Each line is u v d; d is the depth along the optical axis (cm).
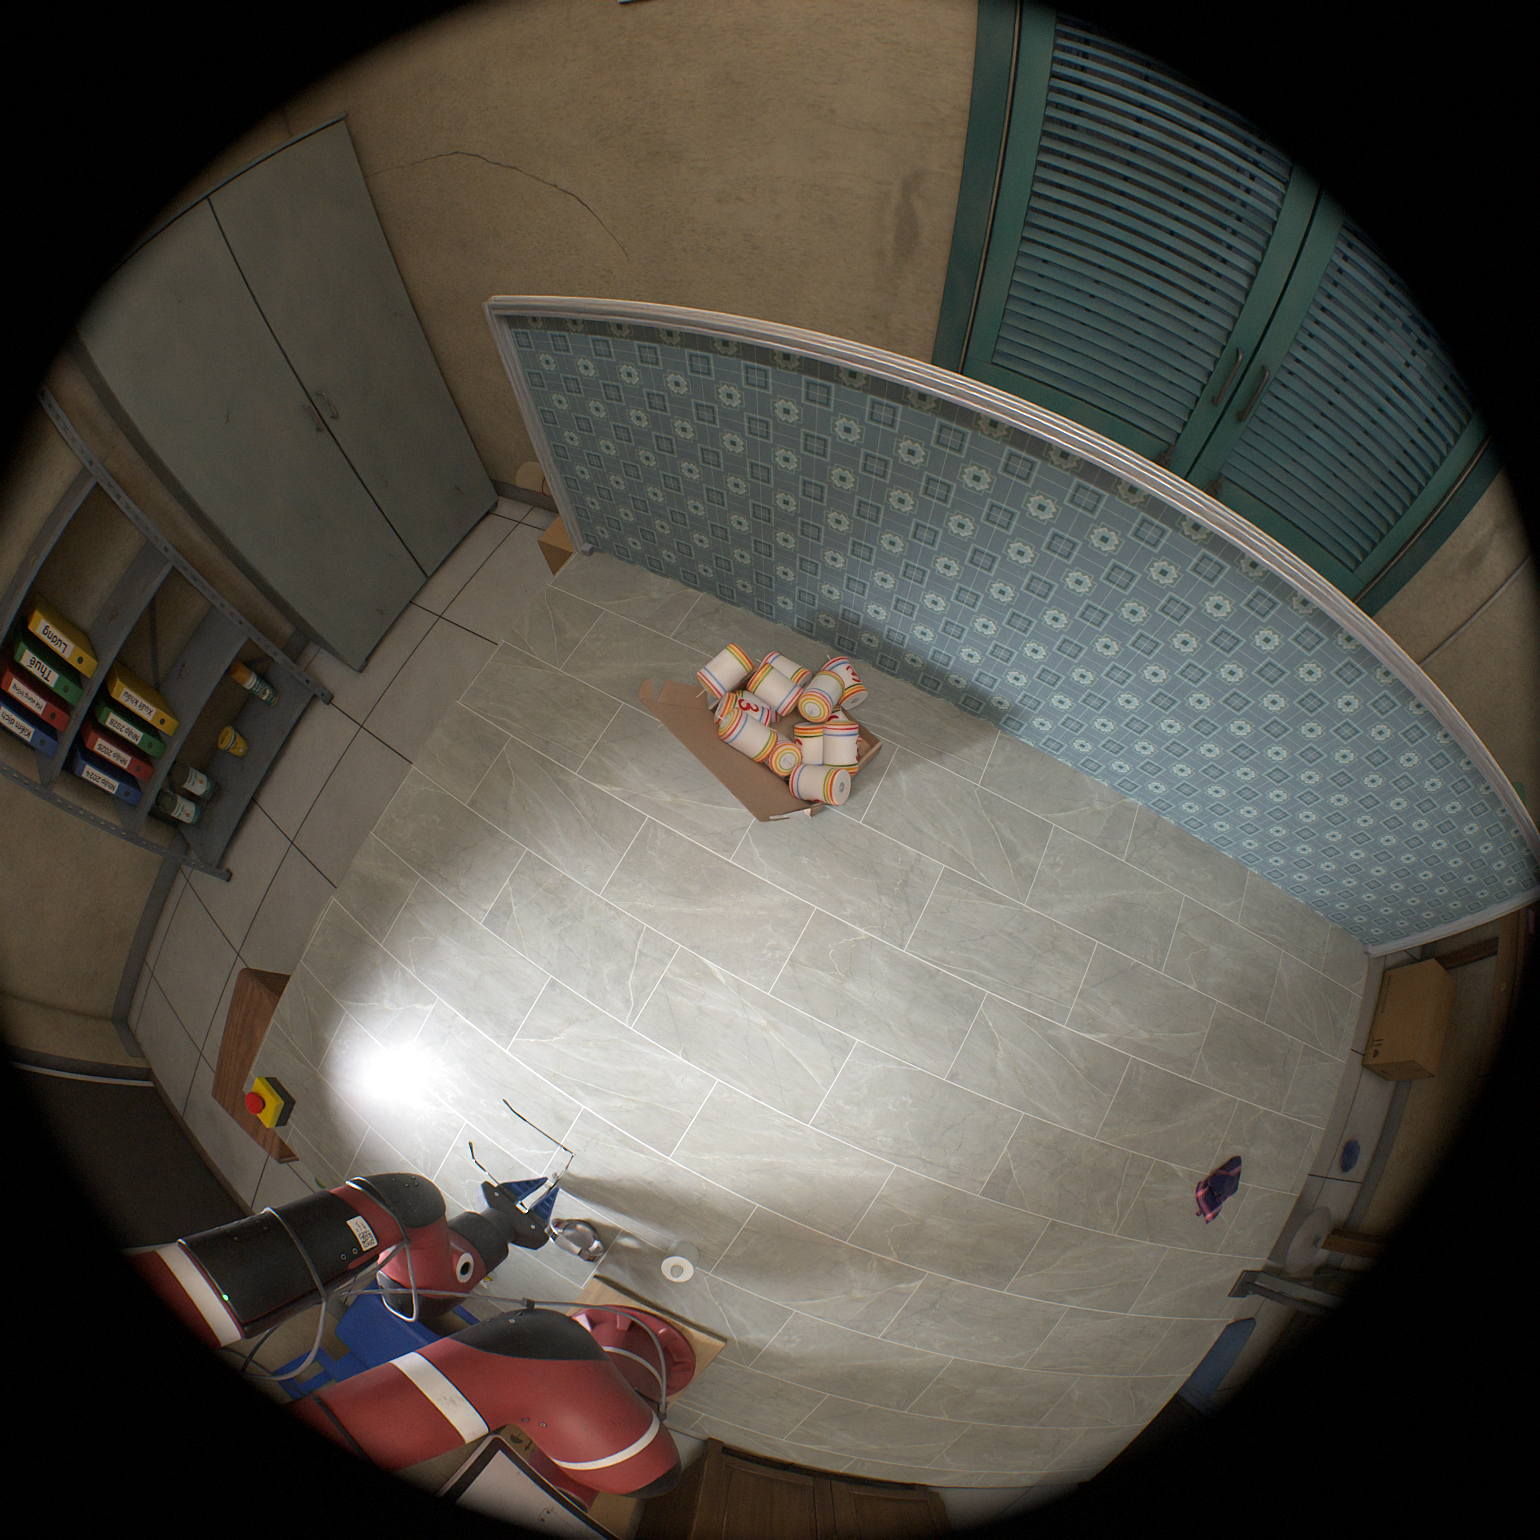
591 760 93.9
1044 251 66.6
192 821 149.3
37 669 68.5
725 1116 72.7
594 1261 60.1
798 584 89.3
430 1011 78.6
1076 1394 45.2
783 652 100.2
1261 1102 64.4
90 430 68.6
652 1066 75.7
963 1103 71.7
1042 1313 55.2
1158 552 49.5
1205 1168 61.6
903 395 51.5
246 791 161.9
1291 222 31.3
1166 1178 62.3
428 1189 42.0
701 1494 58.5
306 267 86.7
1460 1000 88.2
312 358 108.6
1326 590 37.3
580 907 84.9
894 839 87.3
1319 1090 62.4
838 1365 54.7
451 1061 75.6
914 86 46.0
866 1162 69.2
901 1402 50.1
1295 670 47.6
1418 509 50.9
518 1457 21.8
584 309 55.6
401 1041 76.5
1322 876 68.5
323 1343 75.6
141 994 140.4
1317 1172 102.0
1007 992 77.5
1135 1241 58.4
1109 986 76.4
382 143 71.3
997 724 92.7
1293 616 43.0
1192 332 63.4
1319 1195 97.1
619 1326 55.7
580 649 102.1
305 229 77.3
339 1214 30.6
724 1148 70.8
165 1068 129.2
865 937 81.9
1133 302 65.8
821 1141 70.8
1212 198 38.4
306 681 178.0
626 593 106.5
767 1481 69.2
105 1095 92.0
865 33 38.0
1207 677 57.9
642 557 105.0
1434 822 42.4
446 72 50.9
